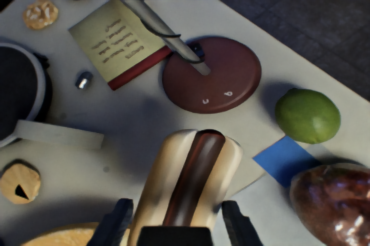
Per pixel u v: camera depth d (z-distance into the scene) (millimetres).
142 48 425
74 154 432
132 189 391
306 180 292
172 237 135
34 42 507
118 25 448
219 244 340
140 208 242
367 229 257
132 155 402
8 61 456
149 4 445
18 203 432
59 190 428
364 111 322
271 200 332
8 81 447
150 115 405
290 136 310
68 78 466
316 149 328
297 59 357
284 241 320
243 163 352
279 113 306
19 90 436
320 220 267
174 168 232
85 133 354
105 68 439
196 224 246
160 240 132
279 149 340
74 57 471
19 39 520
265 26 1176
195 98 370
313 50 1097
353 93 329
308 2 1140
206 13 410
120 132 415
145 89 416
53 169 439
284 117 300
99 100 438
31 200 428
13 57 455
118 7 455
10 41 527
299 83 350
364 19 1061
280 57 364
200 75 372
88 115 439
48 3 501
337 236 261
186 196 240
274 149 342
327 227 263
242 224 210
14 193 436
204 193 248
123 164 403
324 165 308
